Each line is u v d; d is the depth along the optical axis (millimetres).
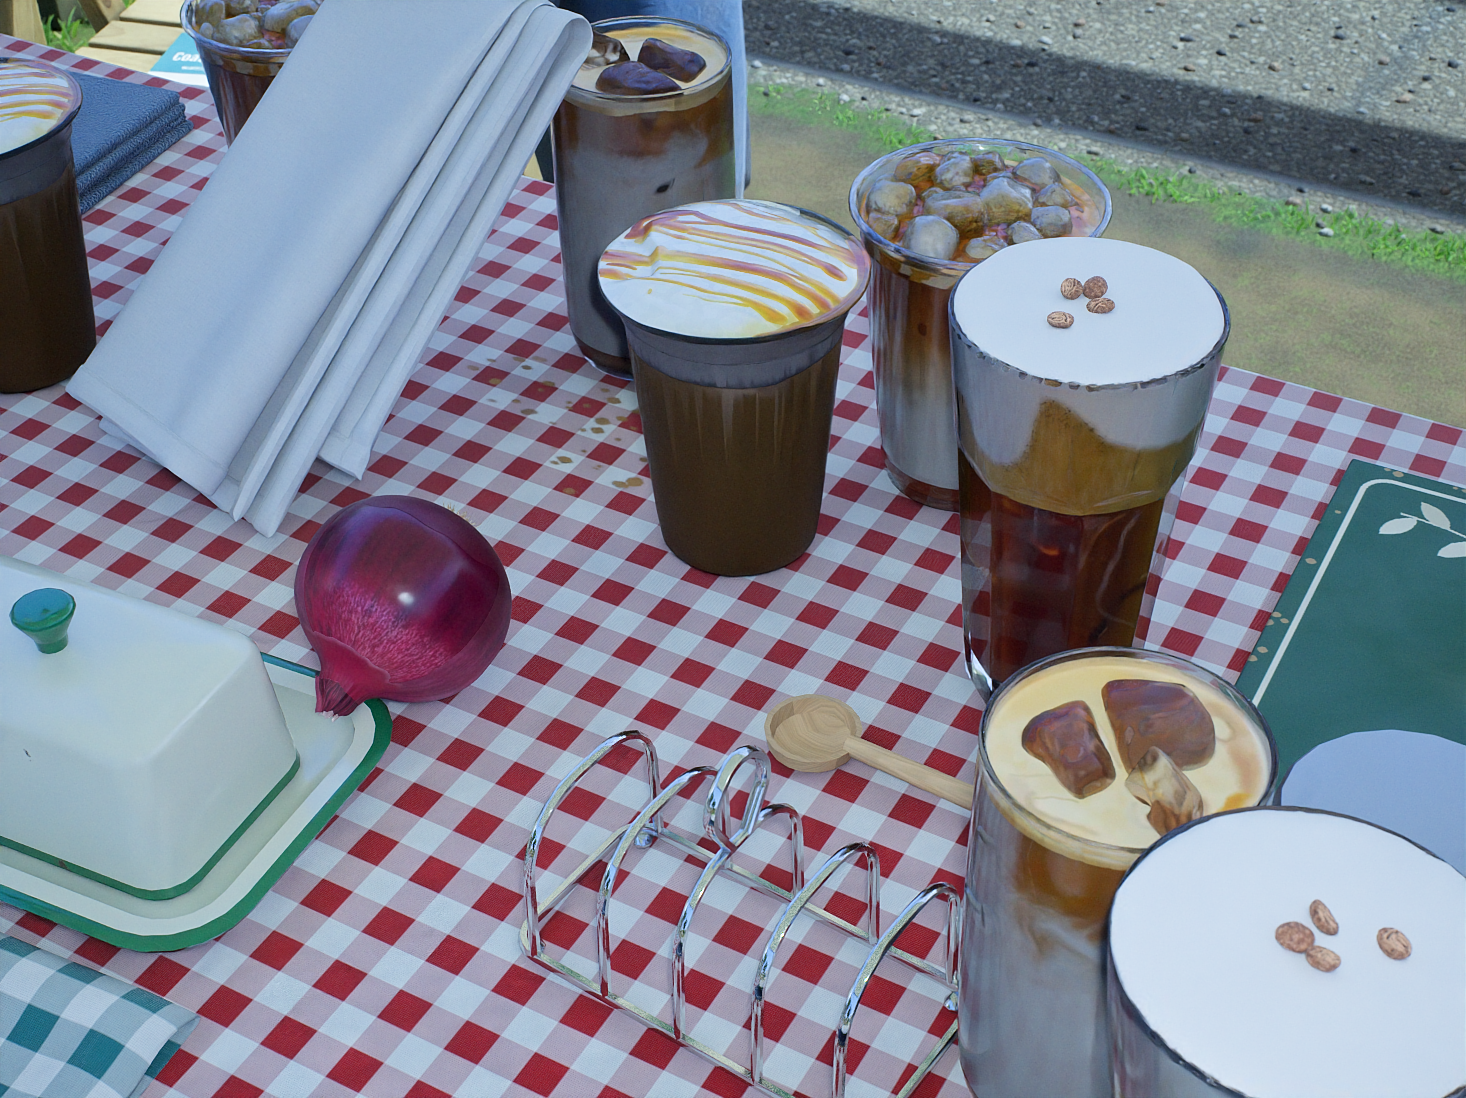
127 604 698
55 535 827
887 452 832
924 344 772
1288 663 748
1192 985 443
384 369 815
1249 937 452
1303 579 785
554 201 1030
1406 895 461
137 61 1837
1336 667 746
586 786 713
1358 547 799
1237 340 2267
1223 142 2620
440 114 811
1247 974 444
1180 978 444
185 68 1808
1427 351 2244
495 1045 628
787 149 2626
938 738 728
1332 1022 434
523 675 757
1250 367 2226
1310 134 2632
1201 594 787
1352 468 838
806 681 752
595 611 785
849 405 888
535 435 875
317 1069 622
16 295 869
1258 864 469
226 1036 632
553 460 860
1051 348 635
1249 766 529
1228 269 2383
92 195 1031
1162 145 2617
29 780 666
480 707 744
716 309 715
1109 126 2659
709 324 712
